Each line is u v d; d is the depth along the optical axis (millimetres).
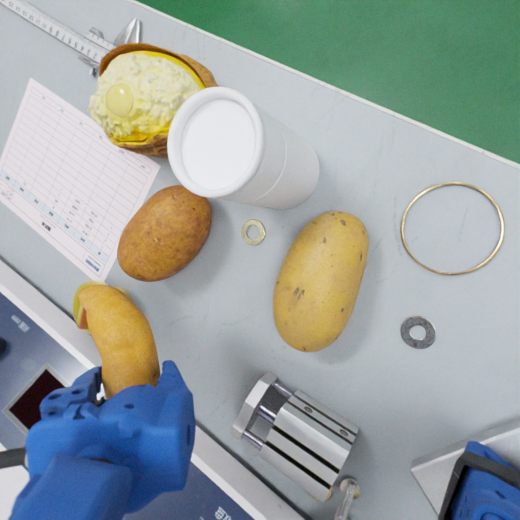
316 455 306
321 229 296
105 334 253
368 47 1044
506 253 287
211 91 238
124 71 314
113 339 252
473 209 295
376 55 1037
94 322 258
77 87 441
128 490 161
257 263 364
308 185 322
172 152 251
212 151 249
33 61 465
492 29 937
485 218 292
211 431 389
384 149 317
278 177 264
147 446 177
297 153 284
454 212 300
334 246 289
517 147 924
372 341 326
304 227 313
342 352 336
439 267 305
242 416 331
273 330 360
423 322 309
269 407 338
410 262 313
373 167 321
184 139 257
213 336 385
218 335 383
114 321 255
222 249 378
